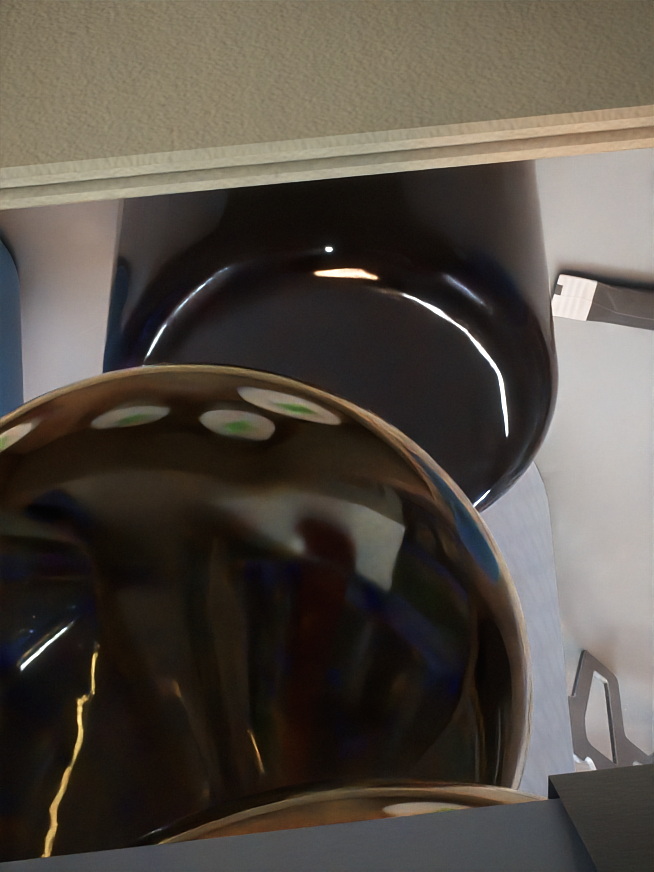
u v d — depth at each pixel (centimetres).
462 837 8.0
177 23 37.0
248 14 36.9
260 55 36.1
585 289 53.2
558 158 50.9
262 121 34.8
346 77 35.4
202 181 34.8
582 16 35.8
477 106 34.5
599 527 59.3
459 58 35.4
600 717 64.8
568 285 53.2
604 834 7.5
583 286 53.2
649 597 61.2
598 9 35.9
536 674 51.5
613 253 52.9
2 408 47.7
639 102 34.1
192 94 35.6
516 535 54.1
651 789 8.0
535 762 49.4
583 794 8.1
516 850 7.8
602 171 51.2
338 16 36.6
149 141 34.8
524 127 34.2
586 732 65.3
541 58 35.1
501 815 8.2
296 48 36.1
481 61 35.3
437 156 34.5
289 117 34.8
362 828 8.3
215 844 8.3
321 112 34.8
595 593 61.1
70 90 36.0
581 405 56.3
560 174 51.2
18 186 34.9
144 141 34.8
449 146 34.5
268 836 8.3
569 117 34.1
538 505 56.5
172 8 37.3
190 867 8.0
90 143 35.0
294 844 8.2
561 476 58.0
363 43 36.0
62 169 34.7
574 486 58.2
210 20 36.9
